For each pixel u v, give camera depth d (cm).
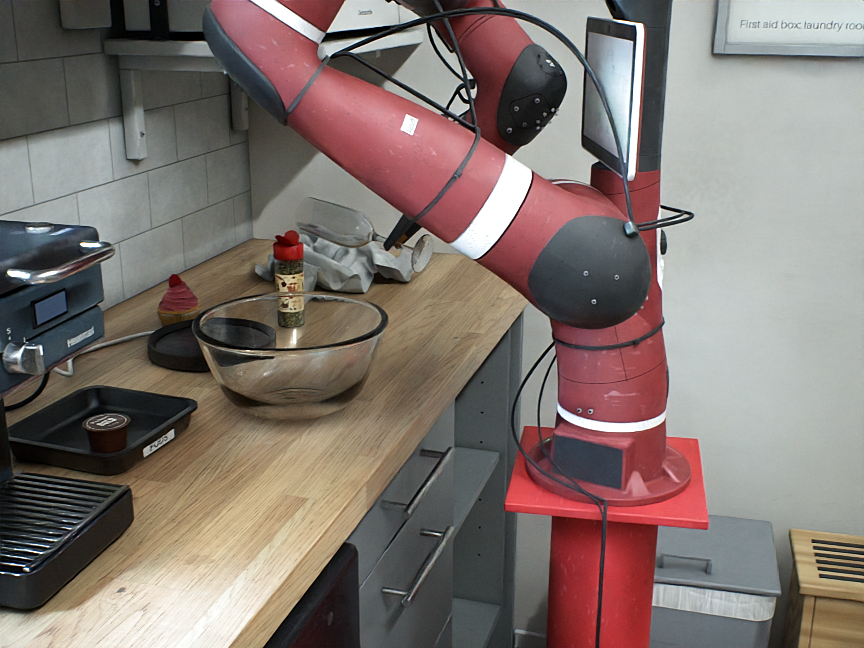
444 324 164.9
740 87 183.0
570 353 129.7
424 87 199.7
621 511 126.3
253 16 94.6
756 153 185.4
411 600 133.8
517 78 128.1
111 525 98.7
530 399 212.0
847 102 178.6
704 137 187.2
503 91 129.4
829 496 199.5
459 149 100.3
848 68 177.0
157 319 166.9
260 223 218.5
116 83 168.3
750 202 188.1
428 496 153.0
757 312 193.4
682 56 184.3
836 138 180.8
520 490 131.5
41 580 88.7
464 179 100.1
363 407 132.8
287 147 211.7
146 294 180.2
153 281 184.3
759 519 205.0
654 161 122.2
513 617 227.1
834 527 201.0
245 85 98.1
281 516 105.8
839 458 196.8
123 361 148.6
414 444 129.7
